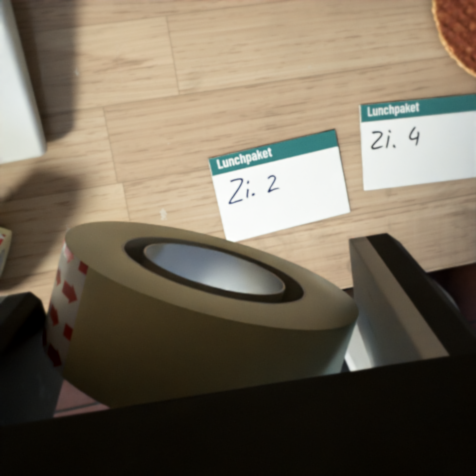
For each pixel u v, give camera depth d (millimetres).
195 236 135
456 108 363
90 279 93
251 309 95
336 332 98
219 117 340
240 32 333
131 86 328
